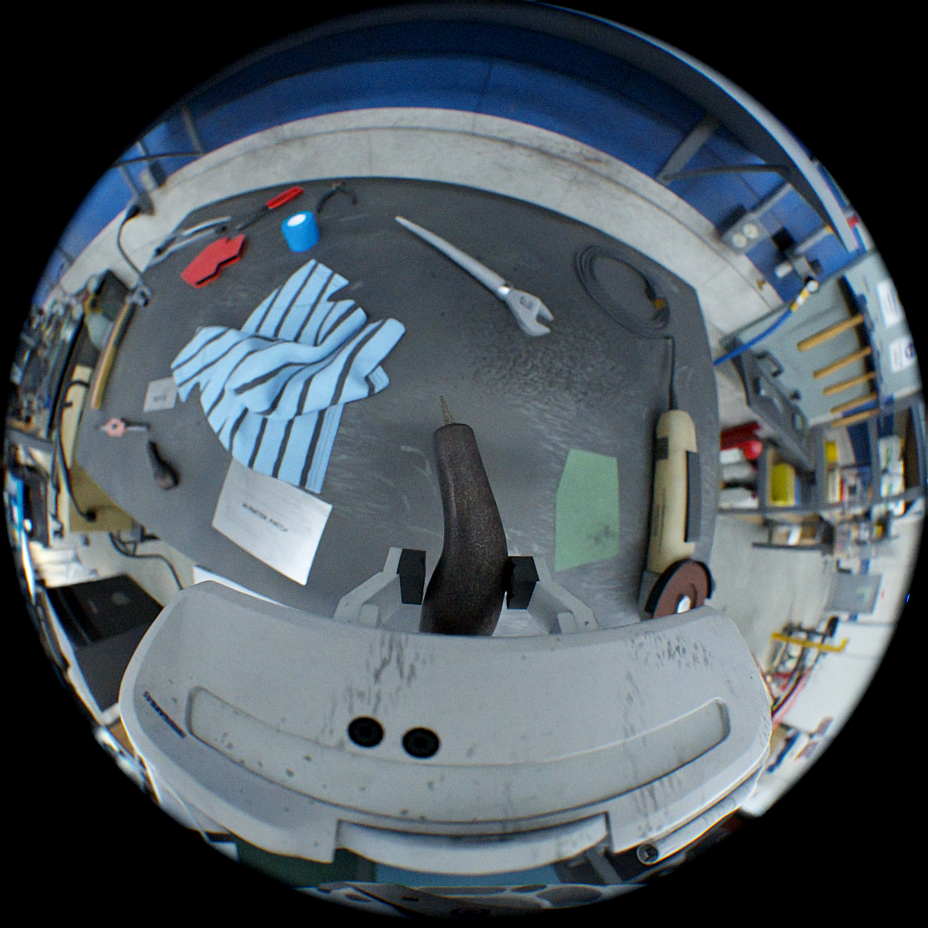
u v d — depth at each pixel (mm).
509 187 399
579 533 327
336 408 304
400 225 354
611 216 396
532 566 110
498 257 367
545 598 98
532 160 319
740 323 486
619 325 382
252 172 289
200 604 55
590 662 60
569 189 366
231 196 322
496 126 252
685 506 290
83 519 266
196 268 275
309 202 342
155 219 251
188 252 293
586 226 416
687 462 295
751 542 1486
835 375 312
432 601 104
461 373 333
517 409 337
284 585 272
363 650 60
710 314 527
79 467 258
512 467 327
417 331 333
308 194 345
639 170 256
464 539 108
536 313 346
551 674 57
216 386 267
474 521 110
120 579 704
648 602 267
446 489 116
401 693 51
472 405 330
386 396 317
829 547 669
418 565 106
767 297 344
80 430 198
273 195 335
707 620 65
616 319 376
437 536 306
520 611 307
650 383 376
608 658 60
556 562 318
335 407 304
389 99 186
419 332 333
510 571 114
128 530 517
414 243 352
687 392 390
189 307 286
